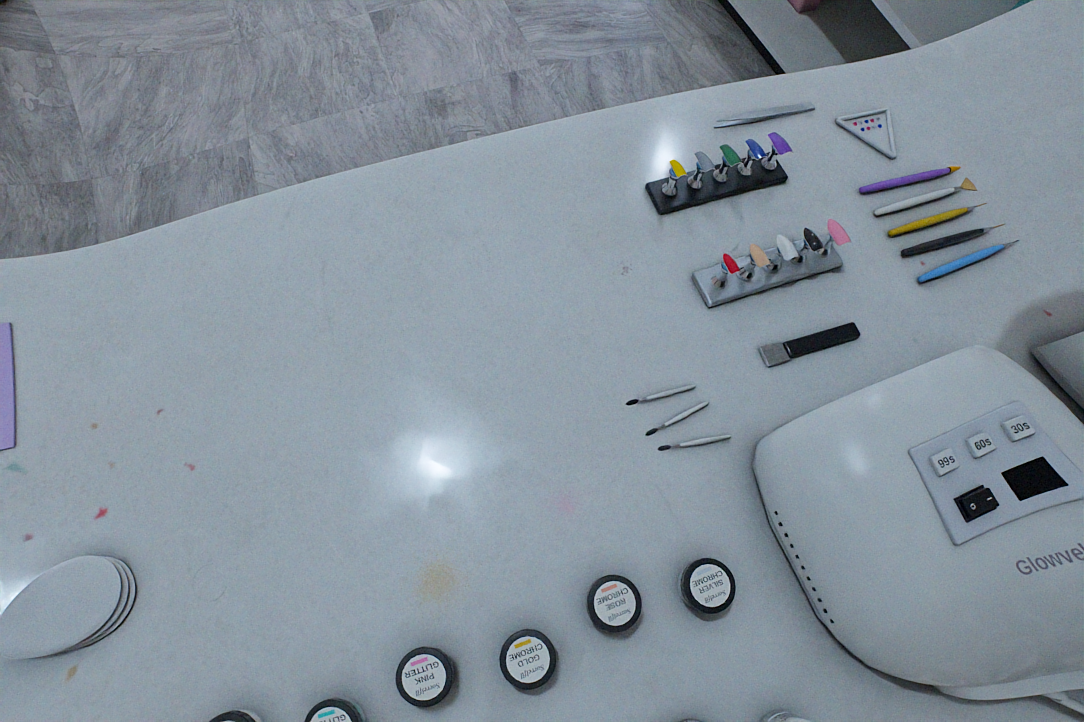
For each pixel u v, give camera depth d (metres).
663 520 0.407
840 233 0.459
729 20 1.748
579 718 0.358
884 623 0.329
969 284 0.499
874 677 0.374
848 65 0.600
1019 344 0.478
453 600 0.381
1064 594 0.322
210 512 0.393
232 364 0.435
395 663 0.365
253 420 0.419
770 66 1.672
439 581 0.385
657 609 0.385
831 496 0.348
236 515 0.394
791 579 0.397
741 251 0.496
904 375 0.370
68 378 0.423
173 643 0.360
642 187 0.517
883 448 0.343
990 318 0.487
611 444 0.426
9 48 1.526
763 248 0.499
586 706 0.361
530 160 0.522
